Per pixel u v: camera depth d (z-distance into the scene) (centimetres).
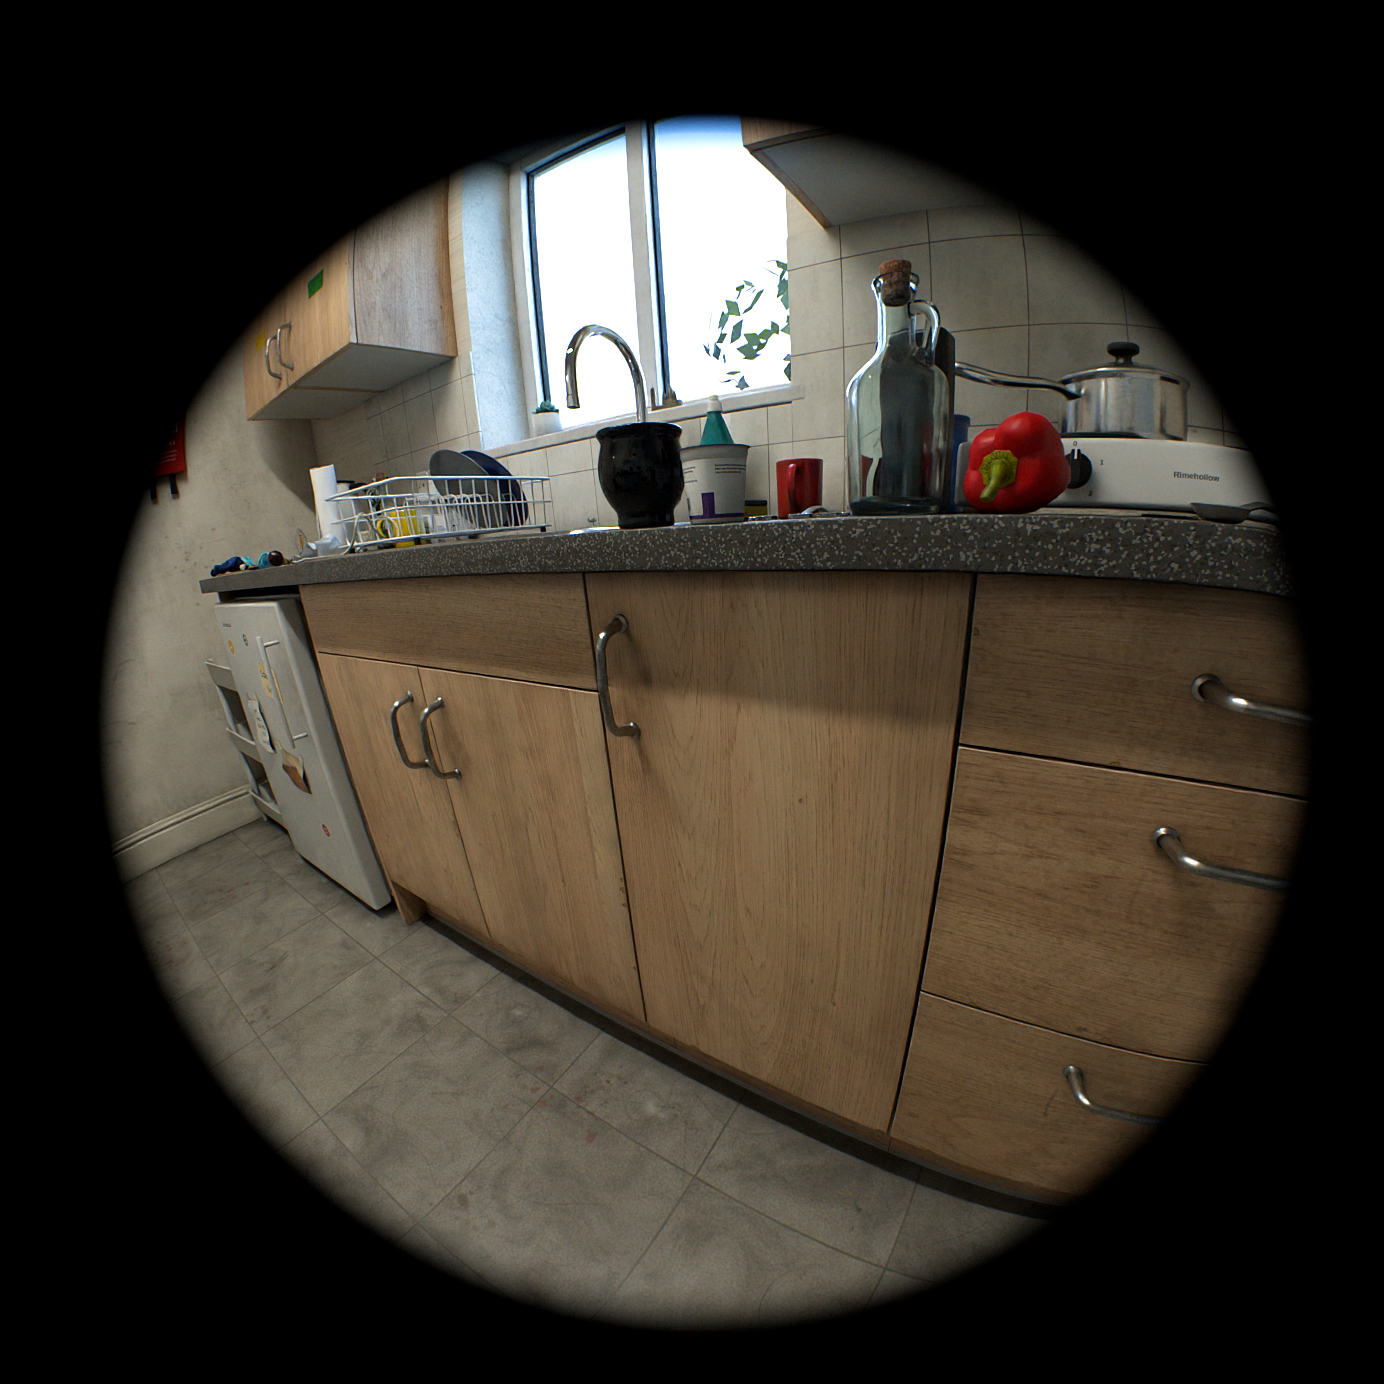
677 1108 84.7
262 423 165.5
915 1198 67.6
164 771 156.2
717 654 53.2
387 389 149.9
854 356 85.5
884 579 42.4
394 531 127.6
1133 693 35.6
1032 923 45.3
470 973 115.0
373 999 107.4
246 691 132.0
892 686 45.1
